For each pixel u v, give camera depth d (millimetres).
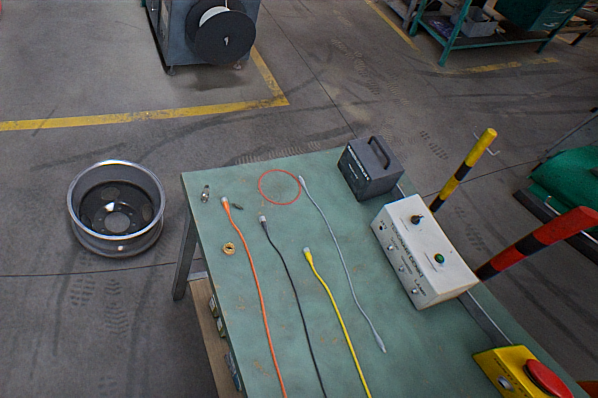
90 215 1897
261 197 1071
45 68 2821
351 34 3478
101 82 2747
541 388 639
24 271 1630
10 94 2579
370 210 1030
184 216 1964
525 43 3692
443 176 2179
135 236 1624
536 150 2371
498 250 1756
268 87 2818
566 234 1026
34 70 2794
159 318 1517
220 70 2937
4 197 1948
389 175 1007
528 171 2209
